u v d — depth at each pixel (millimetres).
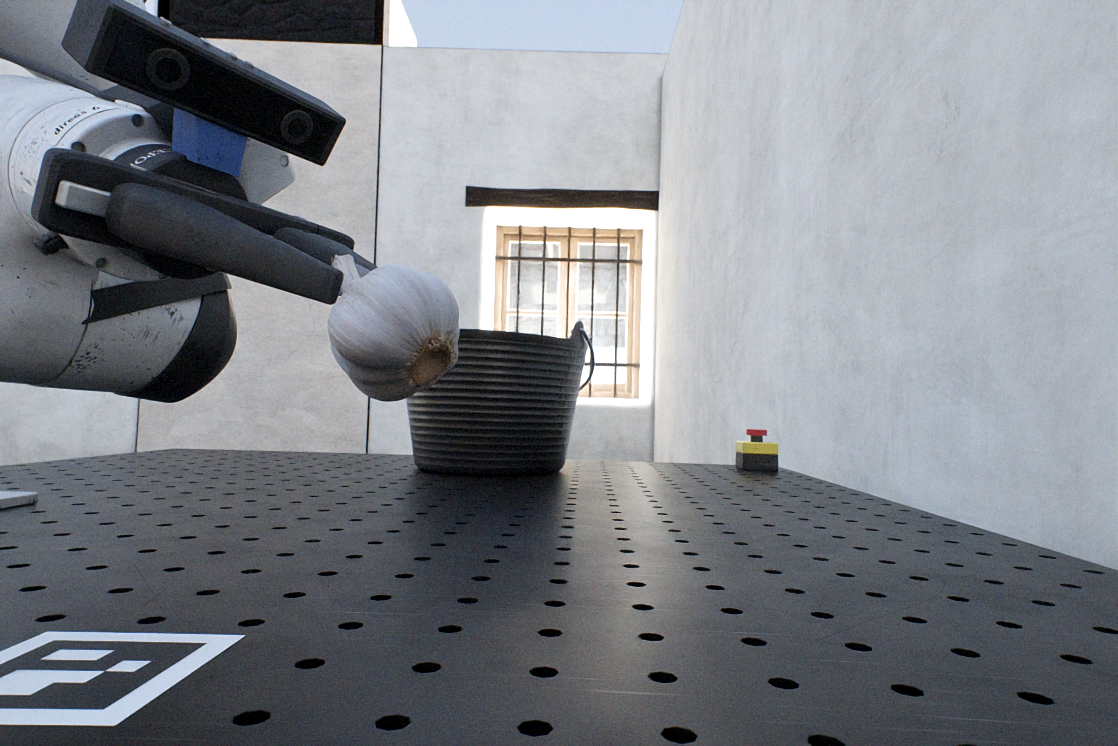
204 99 333
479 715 256
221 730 241
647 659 317
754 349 2144
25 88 390
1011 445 912
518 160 4591
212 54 325
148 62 307
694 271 3205
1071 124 827
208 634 336
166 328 459
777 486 1079
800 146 1774
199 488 871
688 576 477
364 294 259
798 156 1787
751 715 263
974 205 1012
